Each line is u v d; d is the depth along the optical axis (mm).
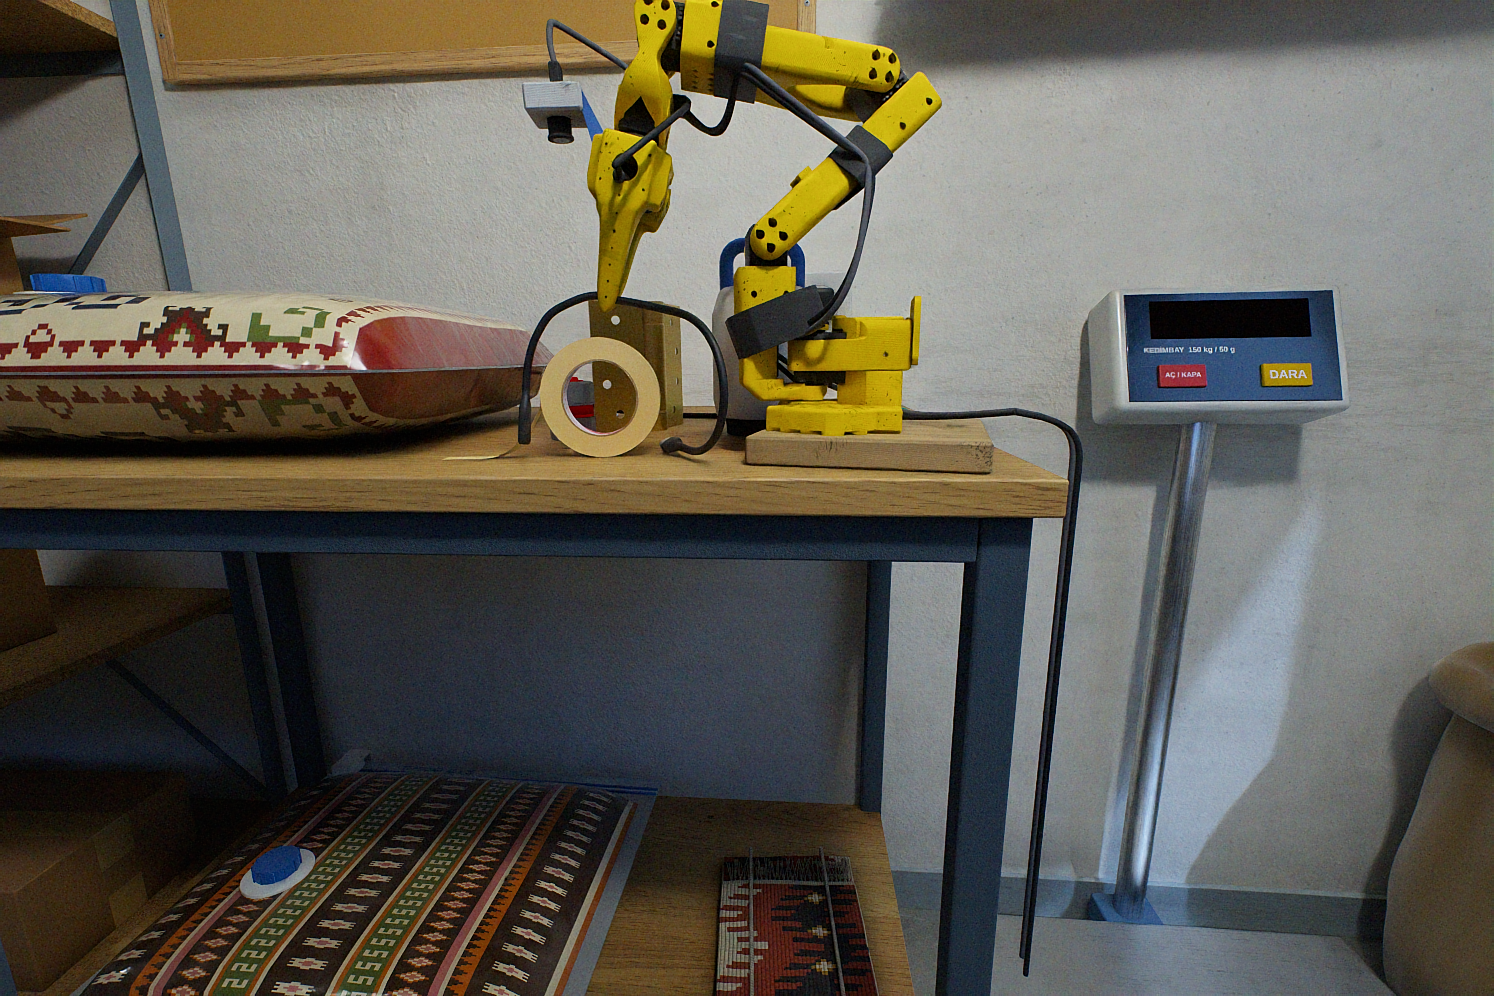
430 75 844
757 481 366
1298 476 866
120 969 633
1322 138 779
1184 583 831
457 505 384
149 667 1082
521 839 769
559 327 902
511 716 1047
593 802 849
